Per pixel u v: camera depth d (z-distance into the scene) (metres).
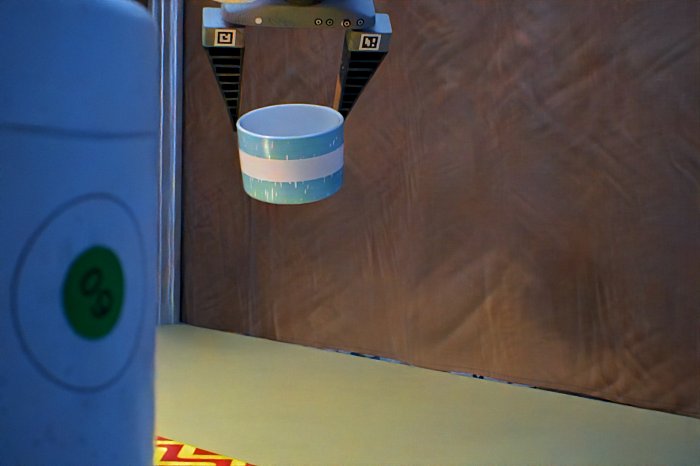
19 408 0.301
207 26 1.032
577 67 1.329
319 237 1.631
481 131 1.427
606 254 1.303
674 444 1.097
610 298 1.299
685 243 1.238
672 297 1.248
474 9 1.429
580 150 1.329
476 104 1.431
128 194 0.331
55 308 0.307
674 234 1.245
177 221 1.840
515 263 1.387
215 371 1.433
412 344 1.505
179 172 1.838
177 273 1.846
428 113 1.475
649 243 1.260
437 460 1.017
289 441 1.076
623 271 1.284
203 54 1.803
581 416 1.213
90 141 0.314
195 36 1.814
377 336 1.569
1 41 0.293
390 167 1.538
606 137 1.298
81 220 0.313
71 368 0.312
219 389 1.319
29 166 0.299
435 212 1.470
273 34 1.684
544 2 1.354
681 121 1.237
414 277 1.500
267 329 1.708
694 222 1.231
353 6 1.034
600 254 1.310
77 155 0.311
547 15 1.352
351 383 1.371
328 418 1.178
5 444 0.299
